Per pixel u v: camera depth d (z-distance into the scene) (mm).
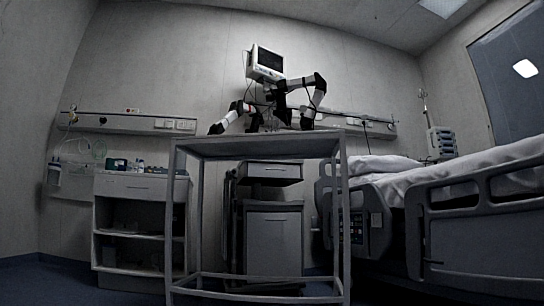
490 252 590
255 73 2000
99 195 1396
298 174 1729
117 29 2124
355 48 2906
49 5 1290
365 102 2708
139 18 2222
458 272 700
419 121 2910
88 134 1823
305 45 2685
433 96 2998
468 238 692
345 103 2620
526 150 531
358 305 1284
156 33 2233
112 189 1432
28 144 1380
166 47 2225
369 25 2774
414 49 3133
